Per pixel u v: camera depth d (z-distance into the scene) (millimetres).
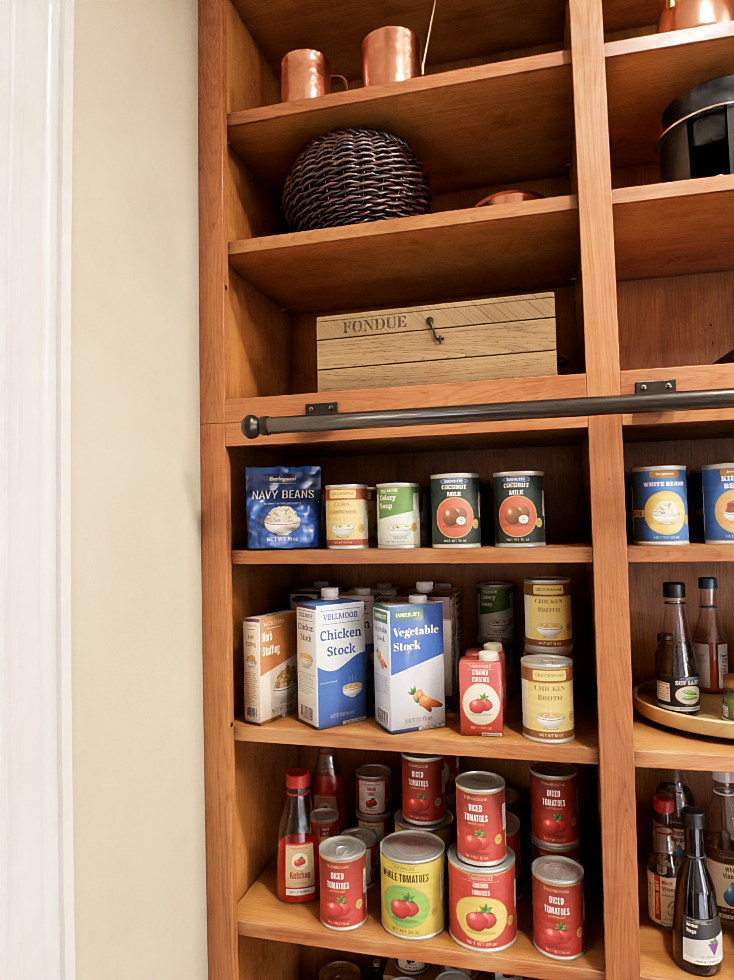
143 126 932
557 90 1024
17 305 670
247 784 1147
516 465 1293
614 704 891
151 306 940
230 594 1054
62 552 705
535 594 1061
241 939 1102
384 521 1020
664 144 1008
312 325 1412
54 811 686
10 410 659
